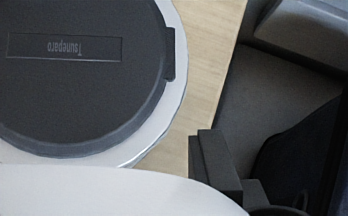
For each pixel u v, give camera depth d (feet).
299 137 1.390
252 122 1.887
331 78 1.973
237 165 1.844
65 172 0.207
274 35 1.669
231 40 1.085
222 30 1.087
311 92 1.947
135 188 0.195
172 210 0.180
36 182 0.197
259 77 1.930
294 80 1.948
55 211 0.174
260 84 1.924
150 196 0.189
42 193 0.187
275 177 1.462
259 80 1.927
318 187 1.146
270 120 1.899
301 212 0.289
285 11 1.517
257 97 1.911
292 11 1.506
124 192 0.191
